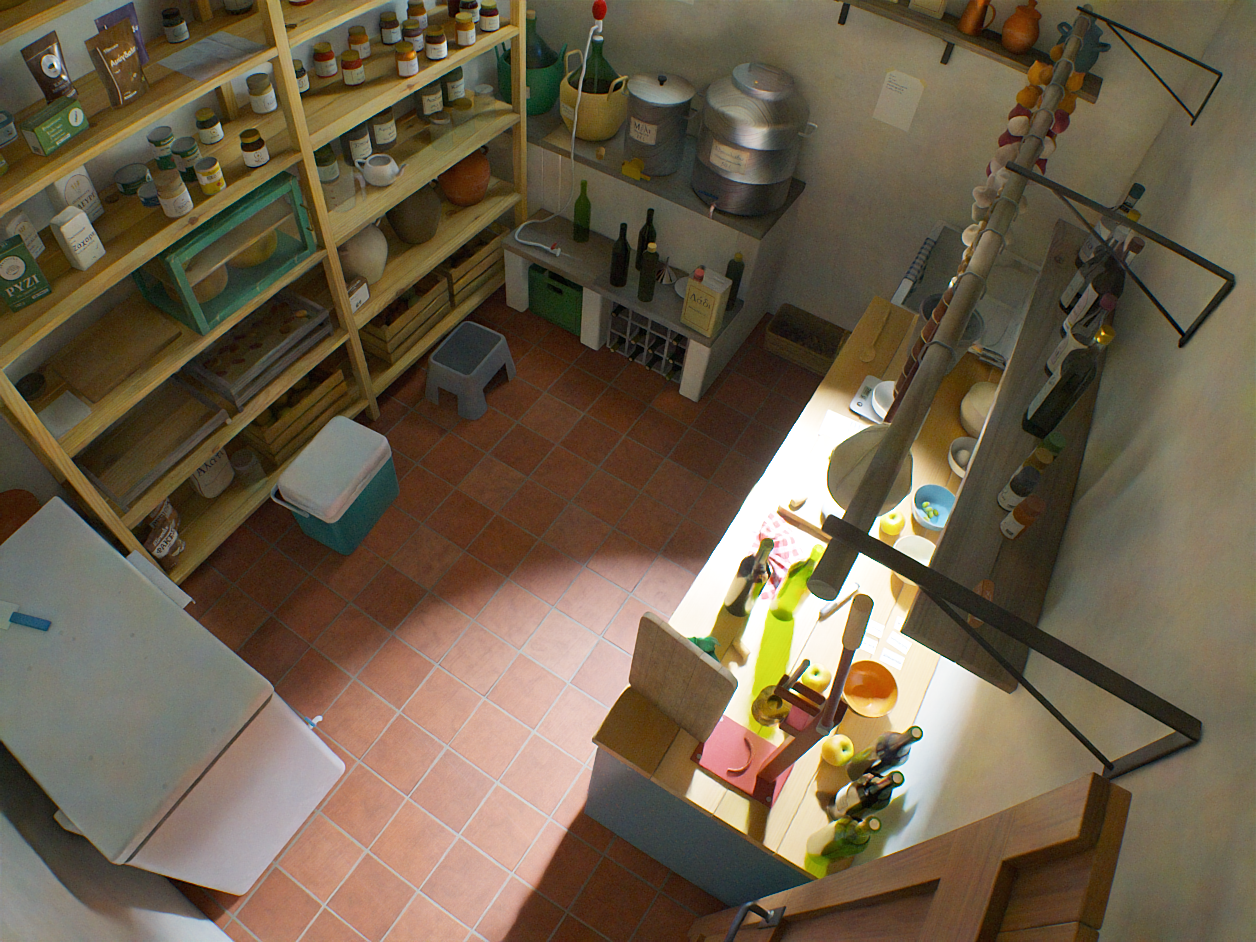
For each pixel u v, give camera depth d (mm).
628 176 3023
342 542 2709
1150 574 919
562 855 2259
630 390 3359
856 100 2725
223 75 1739
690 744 1625
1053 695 1028
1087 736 859
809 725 1271
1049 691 1050
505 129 2916
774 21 2674
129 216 1897
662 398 3346
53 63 1556
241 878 1993
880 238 3088
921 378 869
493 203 3219
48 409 1947
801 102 2667
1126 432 1287
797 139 2688
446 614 2694
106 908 1468
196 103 2094
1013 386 1571
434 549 2839
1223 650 664
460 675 2568
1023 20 2080
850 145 2870
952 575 1290
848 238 3176
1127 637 894
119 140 1586
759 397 3392
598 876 2231
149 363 2078
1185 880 534
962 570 1297
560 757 2435
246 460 2645
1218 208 1287
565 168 3190
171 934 1654
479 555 2839
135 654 1660
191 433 2418
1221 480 840
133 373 2053
